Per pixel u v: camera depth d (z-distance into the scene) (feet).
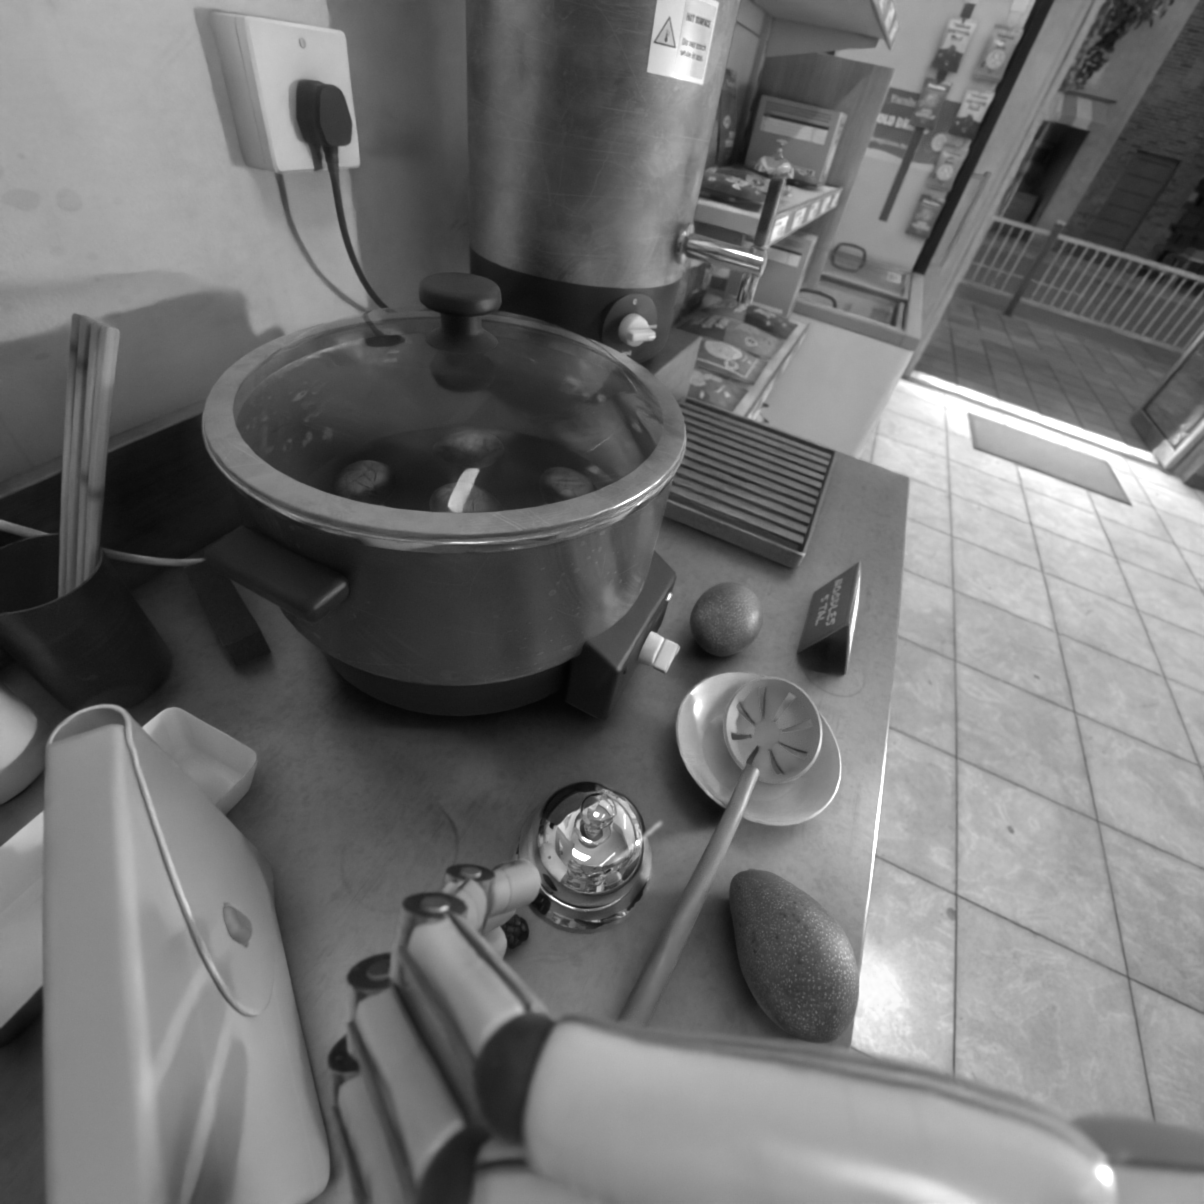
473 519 0.770
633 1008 0.827
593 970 0.924
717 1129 0.215
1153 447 11.323
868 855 1.143
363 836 1.021
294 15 1.196
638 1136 0.219
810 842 1.146
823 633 1.471
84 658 0.991
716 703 1.333
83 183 0.999
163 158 1.098
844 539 1.976
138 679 1.105
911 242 6.499
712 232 2.271
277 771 1.081
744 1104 0.221
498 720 1.245
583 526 0.819
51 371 1.079
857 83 3.511
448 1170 0.254
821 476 2.142
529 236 1.544
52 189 0.962
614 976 0.922
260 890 0.832
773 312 4.193
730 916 1.019
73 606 0.931
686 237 1.665
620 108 1.319
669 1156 0.213
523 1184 0.235
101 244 1.066
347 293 1.674
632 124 1.350
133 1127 0.369
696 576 1.704
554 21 1.206
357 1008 0.390
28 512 1.066
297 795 1.055
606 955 0.943
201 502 1.417
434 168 1.765
